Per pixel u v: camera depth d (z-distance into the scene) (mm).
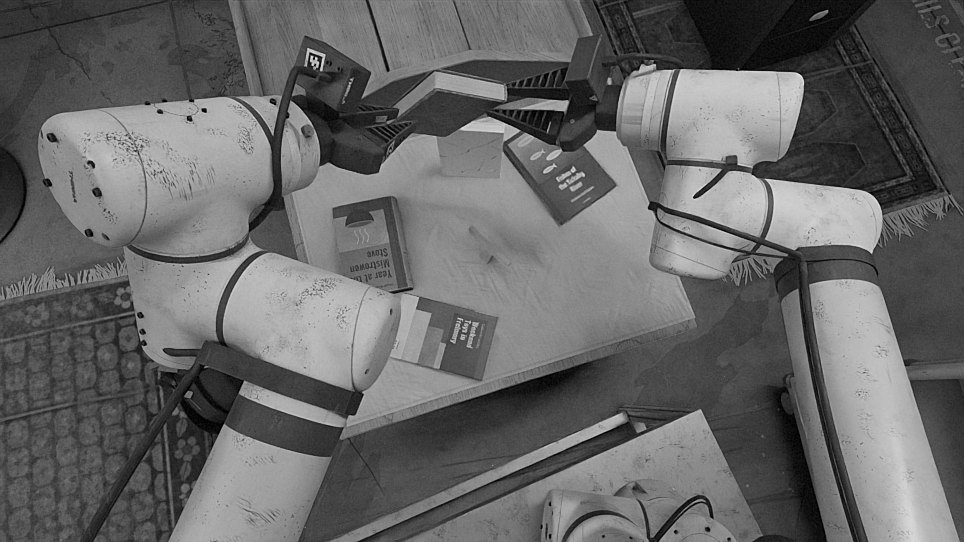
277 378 422
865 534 437
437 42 1047
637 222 1151
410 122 654
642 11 2239
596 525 845
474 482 1660
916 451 466
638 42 2204
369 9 1089
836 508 477
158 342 476
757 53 2038
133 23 2193
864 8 1983
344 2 1109
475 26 1092
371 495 1778
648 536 913
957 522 1267
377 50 1064
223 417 1508
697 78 596
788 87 557
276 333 439
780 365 1900
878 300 545
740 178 597
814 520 1781
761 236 608
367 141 552
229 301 441
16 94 2109
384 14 1060
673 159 626
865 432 480
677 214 611
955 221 2039
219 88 2129
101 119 356
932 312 1954
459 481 1792
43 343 1879
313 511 1764
